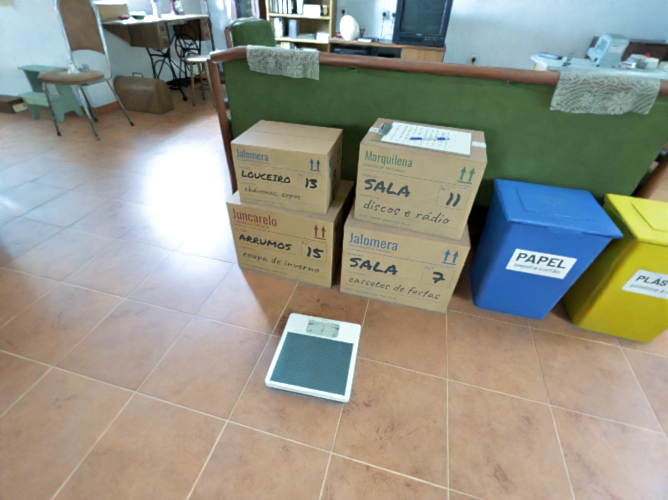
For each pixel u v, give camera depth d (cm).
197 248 164.2
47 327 123.8
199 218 185.4
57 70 260.5
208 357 116.4
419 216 115.7
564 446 97.6
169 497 84.2
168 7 374.7
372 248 124.9
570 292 139.5
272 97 143.7
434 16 329.5
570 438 99.4
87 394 104.4
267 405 103.8
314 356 112.4
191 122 313.9
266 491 86.0
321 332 121.8
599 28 339.8
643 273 109.8
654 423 103.9
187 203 197.6
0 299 133.6
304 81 136.2
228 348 119.6
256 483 87.3
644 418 105.1
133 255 158.2
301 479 88.4
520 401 108.0
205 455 92.1
